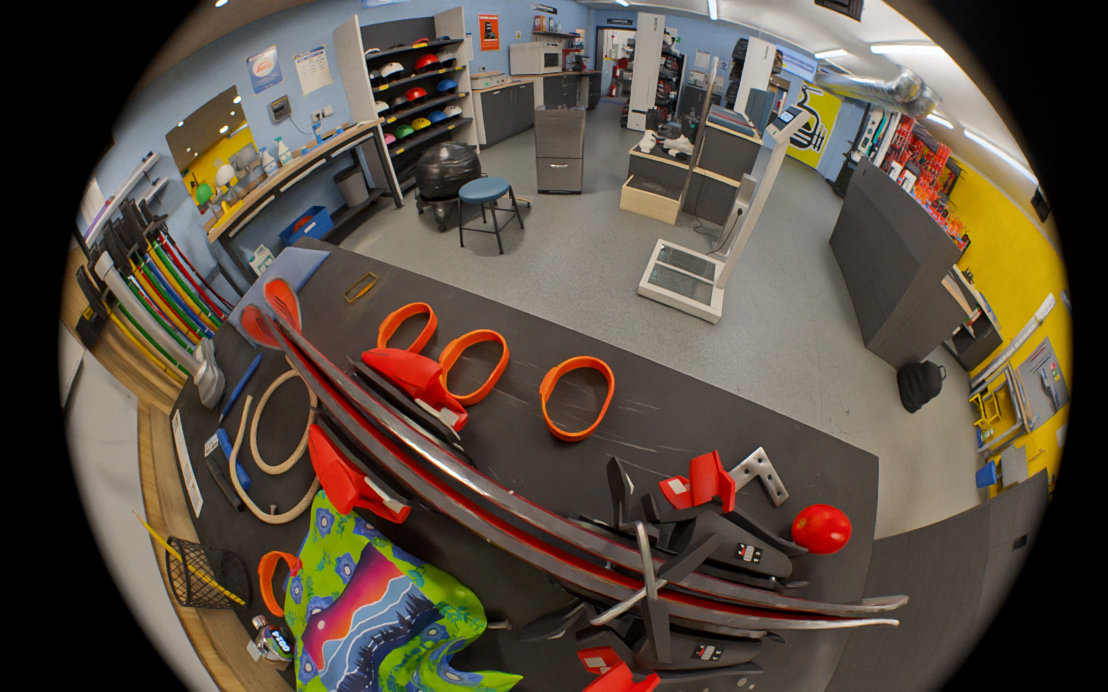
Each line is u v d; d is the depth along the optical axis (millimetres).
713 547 108
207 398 206
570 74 3295
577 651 130
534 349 295
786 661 105
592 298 1559
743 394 1243
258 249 1299
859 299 1558
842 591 133
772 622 85
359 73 1195
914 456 912
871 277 1377
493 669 129
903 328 1091
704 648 93
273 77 676
